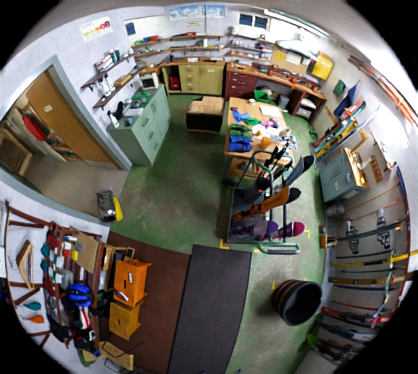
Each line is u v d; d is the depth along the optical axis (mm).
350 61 792
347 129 1421
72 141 1466
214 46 2005
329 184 1689
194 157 2237
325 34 713
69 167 2264
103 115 1303
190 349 972
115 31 775
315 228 1680
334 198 1560
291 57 1796
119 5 412
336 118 1751
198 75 2483
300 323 770
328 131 1850
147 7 862
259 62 2206
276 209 1848
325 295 1155
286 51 1704
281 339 932
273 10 790
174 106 2865
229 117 1574
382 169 766
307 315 841
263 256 1582
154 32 1752
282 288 1231
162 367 715
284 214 878
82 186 2052
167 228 1772
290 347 791
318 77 1925
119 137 1558
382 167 765
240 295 1369
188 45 2104
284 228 835
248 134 1402
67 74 585
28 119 825
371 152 975
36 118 992
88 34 487
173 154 2272
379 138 769
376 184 884
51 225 718
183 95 3071
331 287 1174
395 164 490
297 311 1025
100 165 2127
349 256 1125
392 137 500
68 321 444
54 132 1291
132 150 1812
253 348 924
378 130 760
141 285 1232
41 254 563
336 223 1661
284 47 1486
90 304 617
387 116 501
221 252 1629
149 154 1964
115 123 1355
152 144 1996
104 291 1151
